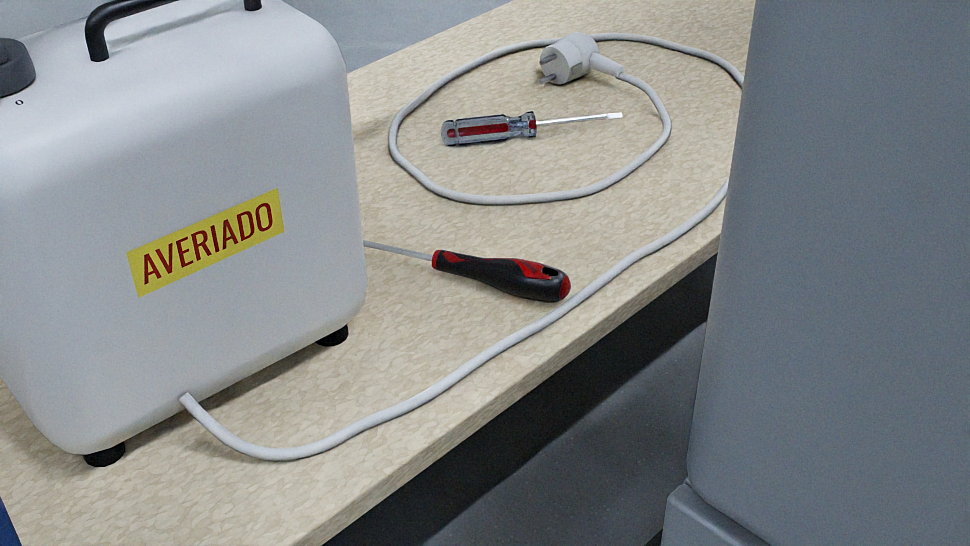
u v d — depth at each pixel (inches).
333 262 25.89
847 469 18.34
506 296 29.66
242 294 24.47
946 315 15.54
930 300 15.62
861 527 18.72
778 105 15.98
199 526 23.58
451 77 39.05
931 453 16.88
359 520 32.59
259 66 22.28
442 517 32.66
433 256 29.99
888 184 15.25
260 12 23.45
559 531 32.22
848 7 14.45
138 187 21.35
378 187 33.87
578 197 33.24
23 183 19.82
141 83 21.23
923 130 14.48
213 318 24.24
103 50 21.65
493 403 26.70
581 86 38.86
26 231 20.29
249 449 24.67
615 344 38.67
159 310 23.13
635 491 33.40
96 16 21.26
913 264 15.55
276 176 23.51
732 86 38.80
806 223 16.60
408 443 25.45
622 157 35.14
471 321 28.86
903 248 15.55
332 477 24.65
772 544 20.83
